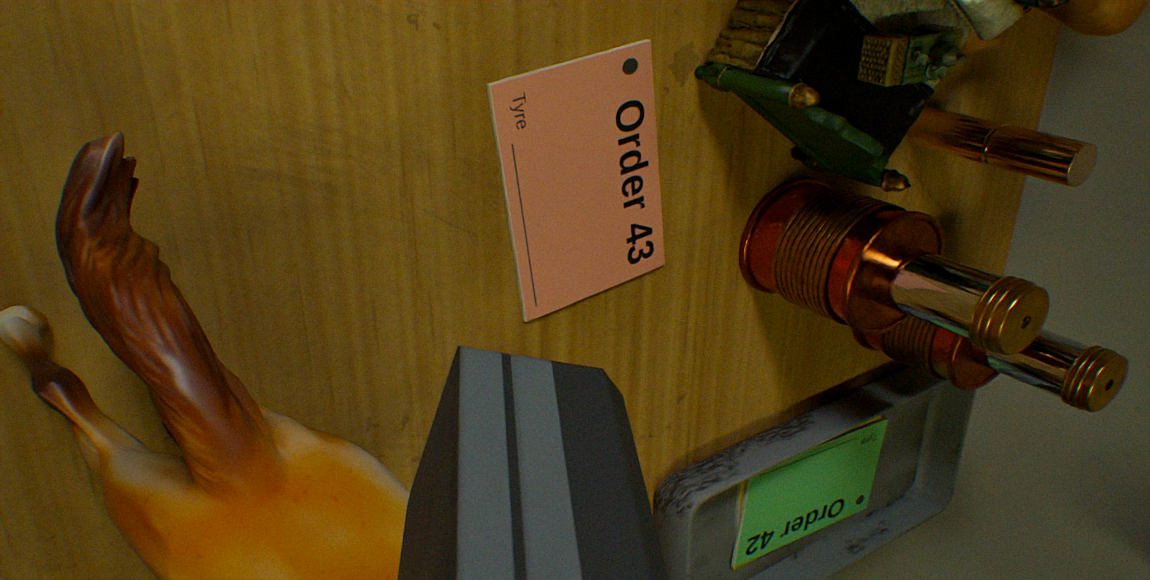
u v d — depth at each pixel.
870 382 0.548
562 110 0.356
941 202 0.522
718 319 0.456
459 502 0.062
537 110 0.350
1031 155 0.437
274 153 0.304
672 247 0.420
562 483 0.066
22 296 0.279
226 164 0.297
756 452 0.490
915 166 0.496
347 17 0.300
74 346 0.293
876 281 0.411
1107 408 0.582
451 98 0.331
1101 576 0.619
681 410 0.467
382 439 0.372
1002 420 0.638
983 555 0.682
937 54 0.370
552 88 0.350
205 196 0.297
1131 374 0.565
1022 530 0.652
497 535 0.060
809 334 0.501
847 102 0.381
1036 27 0.508
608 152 0.376
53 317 0.286
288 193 0.312
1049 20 0.512
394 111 0.322
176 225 0.296
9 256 0.273
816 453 0.533
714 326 0.456
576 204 0.378
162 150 0.285
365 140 0.320
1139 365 0.560
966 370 0.490
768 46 0.368
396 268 0.346
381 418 0.368
